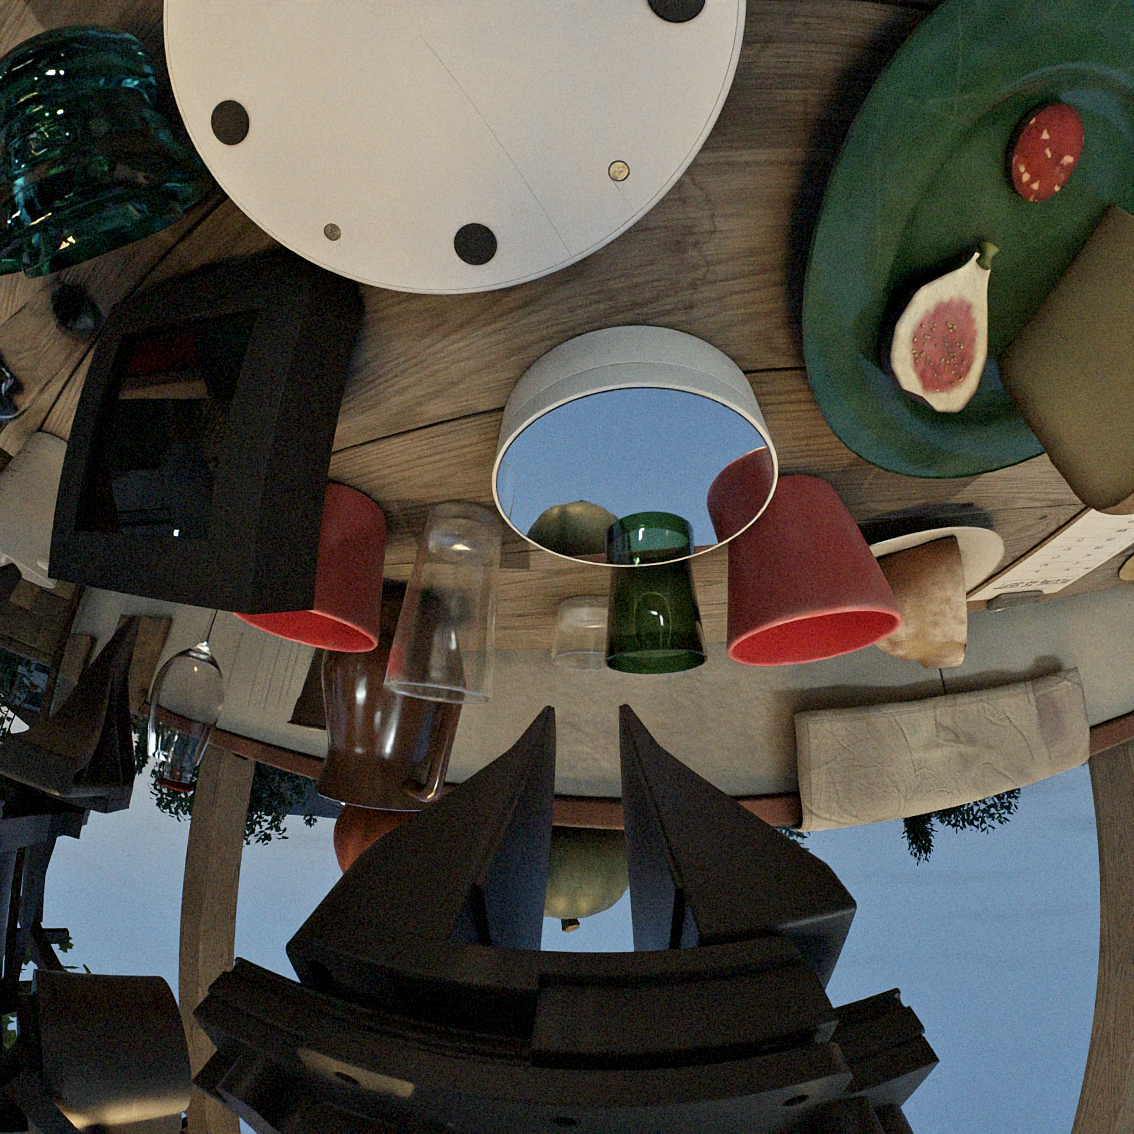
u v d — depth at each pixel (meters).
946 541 0.223
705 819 0.054
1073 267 0.066
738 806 0.056
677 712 0.523
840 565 0.174
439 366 0.172
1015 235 0.071
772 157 0.085
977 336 0.096
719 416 0.139
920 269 0.098
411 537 0.314
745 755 0.469
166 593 0.097
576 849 0.487
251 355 0.103
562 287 0.137
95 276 0.099
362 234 0.084
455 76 0.052
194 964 0.488
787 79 0.062
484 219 0.083
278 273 0.105
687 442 0.152
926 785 0.349
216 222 0.098
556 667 0.602
